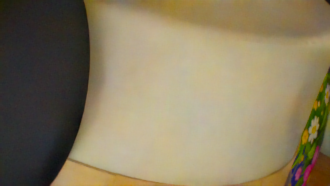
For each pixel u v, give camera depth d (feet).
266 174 0.327
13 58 0.210
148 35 0.256
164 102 0.270
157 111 0.272
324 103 0.703
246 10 0.308
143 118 0.273
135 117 0.273
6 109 0.212
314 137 0.702
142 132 0.276
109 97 0.269
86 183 0.286
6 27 0.211
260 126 0.298
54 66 0.215
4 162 0.219
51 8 0.217
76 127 0.225
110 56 0.262
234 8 0.304
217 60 0.265
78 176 0.285
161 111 0.272
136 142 0.278
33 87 0.213
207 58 0.263
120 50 0.260
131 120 0.273
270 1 0.342
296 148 0.381
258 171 0.318
